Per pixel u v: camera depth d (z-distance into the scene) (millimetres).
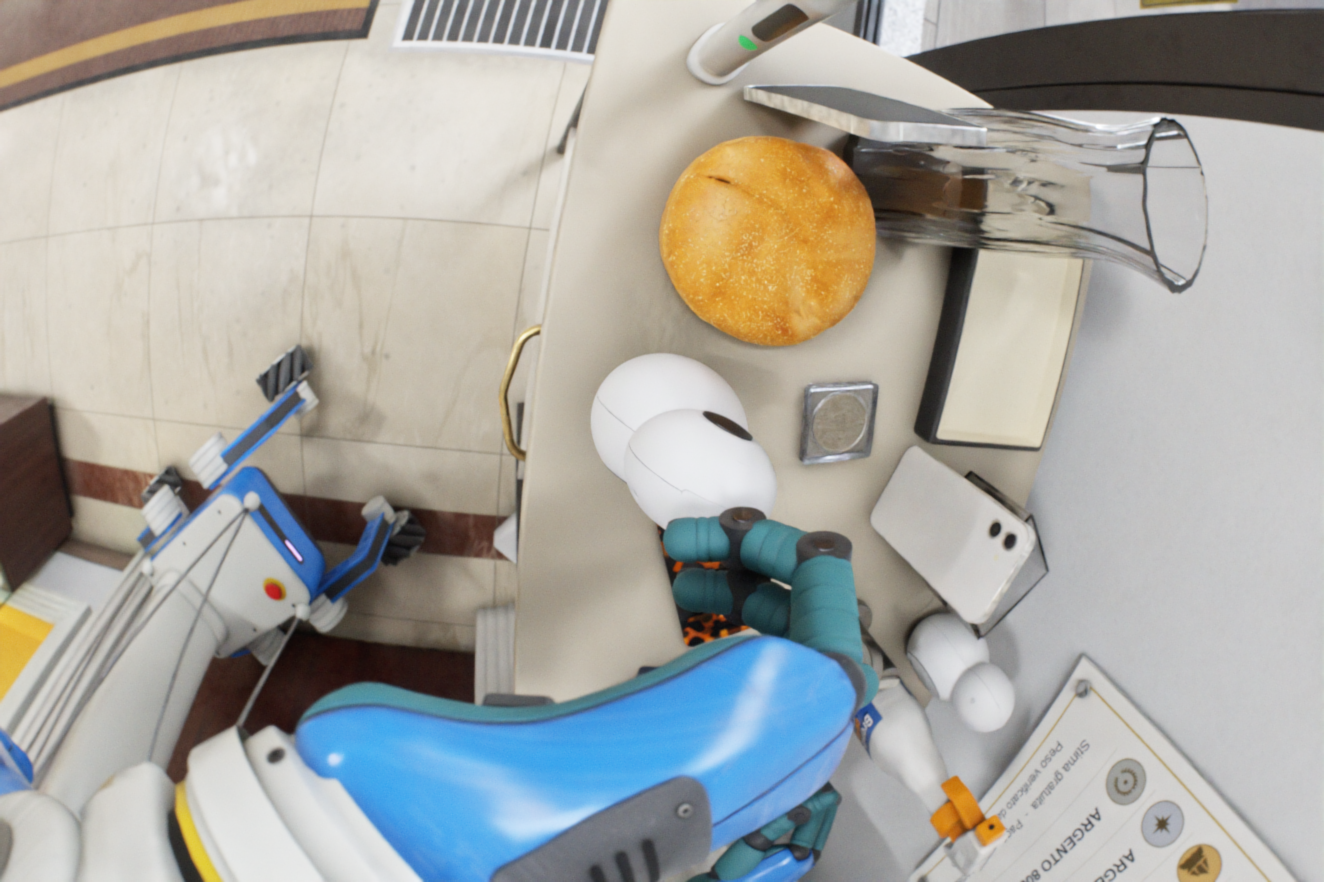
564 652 383
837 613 131
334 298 947
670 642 401
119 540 939
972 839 267
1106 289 382
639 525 359
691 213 256
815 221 262
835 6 149
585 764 81
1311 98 140
